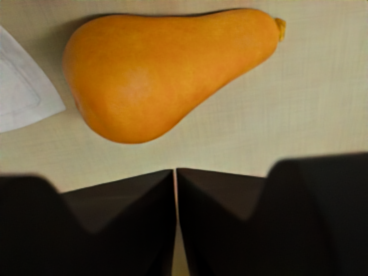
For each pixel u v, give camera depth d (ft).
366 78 1.308
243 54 0.999
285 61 1.196
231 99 1.251
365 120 1.443
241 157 1.438
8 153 1.212
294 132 1.408
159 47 0.913
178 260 1.651
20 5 0.933
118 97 0.882
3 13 0.937
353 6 1.118
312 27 1.136
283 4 1.070
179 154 1.364
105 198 0.207
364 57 1.248
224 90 1.221
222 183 0.237
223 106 1.263
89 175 1.343
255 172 1.510
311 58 1.208
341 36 1.177
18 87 1.067
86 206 0.189
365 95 1.359
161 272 0.258
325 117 1.390
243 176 0.259
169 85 0.920
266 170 1.516
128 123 0.912
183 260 1.652
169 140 1.312
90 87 0.881
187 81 0.944
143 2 0.988
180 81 0.934
